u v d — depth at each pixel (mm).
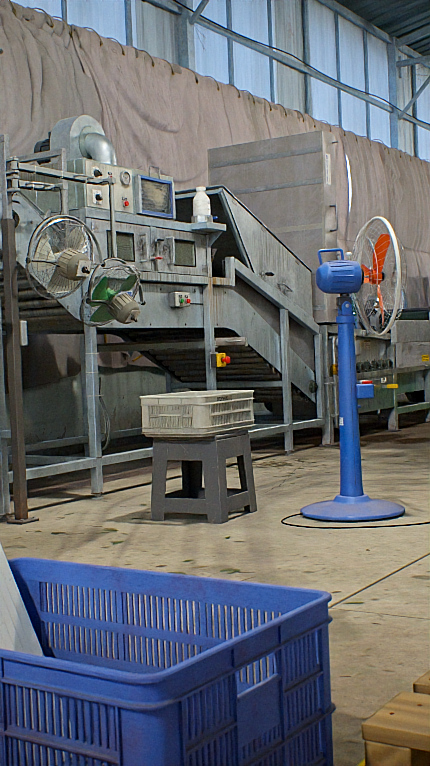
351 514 3723
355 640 2225
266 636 1238
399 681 1943
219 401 3847
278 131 9324
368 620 2382
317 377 6501
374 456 5893
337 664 2062
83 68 6943
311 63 10236
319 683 1354
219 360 5350
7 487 4076
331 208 6618
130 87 7328
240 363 6185
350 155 10494
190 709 1108
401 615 2419
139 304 4925
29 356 6460
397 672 1996
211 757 1139
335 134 10408
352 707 1813
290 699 1286
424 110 12986
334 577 2841
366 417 9121
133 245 4824
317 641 1352
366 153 11017
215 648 1147
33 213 4299
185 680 1099
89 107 6903
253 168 6804
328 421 6587
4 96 6133
